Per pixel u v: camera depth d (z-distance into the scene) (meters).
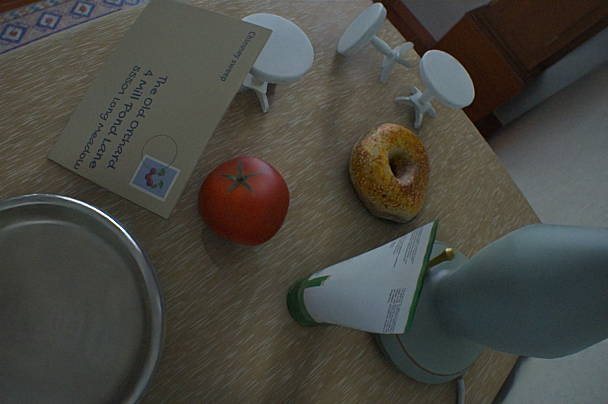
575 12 1.296
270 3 0.398
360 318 0.202
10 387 0.183
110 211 0.266
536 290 0.195
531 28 1.457
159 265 0.267
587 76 1.481
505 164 1.235
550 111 1.432
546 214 0.658
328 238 0.325
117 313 0.221
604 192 0.553
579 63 1.570
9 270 0.203
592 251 0.179
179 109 0.264
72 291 0.215
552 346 0.195
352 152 0.351
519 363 0.375
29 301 0.203
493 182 0.434
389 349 0.293
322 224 0.328
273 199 0.254
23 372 0.188
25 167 0.251
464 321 0.250
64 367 0.198
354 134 0.375
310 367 0.281
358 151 0.336
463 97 0.364
